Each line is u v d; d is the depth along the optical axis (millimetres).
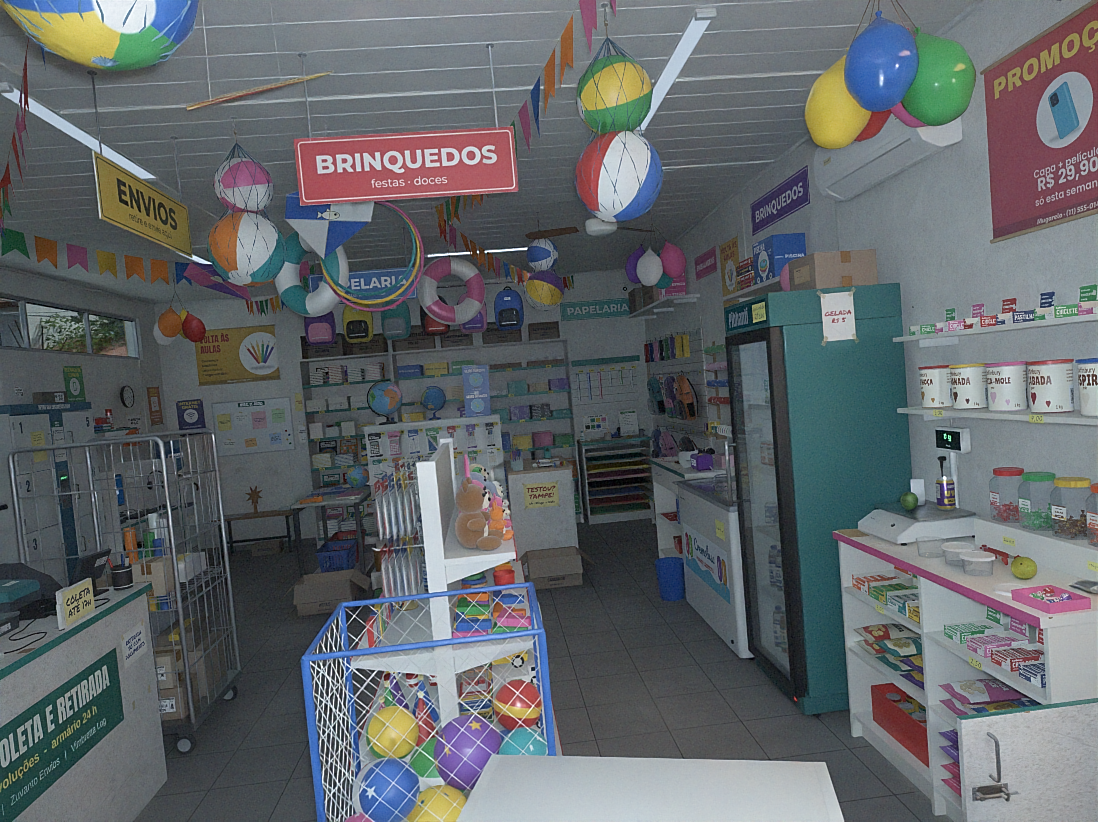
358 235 5577
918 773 2622
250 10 2284
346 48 2586
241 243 2983
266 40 2481
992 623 2434
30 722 2365
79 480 5495
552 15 2479
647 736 3259
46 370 6029
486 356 8451
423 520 2306
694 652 4178
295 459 8322
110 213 2632
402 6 2339
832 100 2075
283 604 5927
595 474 8411
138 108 2927
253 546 7946
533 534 6163
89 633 2749
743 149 4214
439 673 2330
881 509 2991
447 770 1991
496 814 1482
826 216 3944
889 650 2793
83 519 5501
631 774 1586
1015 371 2481
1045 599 2019
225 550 4037
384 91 2980
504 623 2430
